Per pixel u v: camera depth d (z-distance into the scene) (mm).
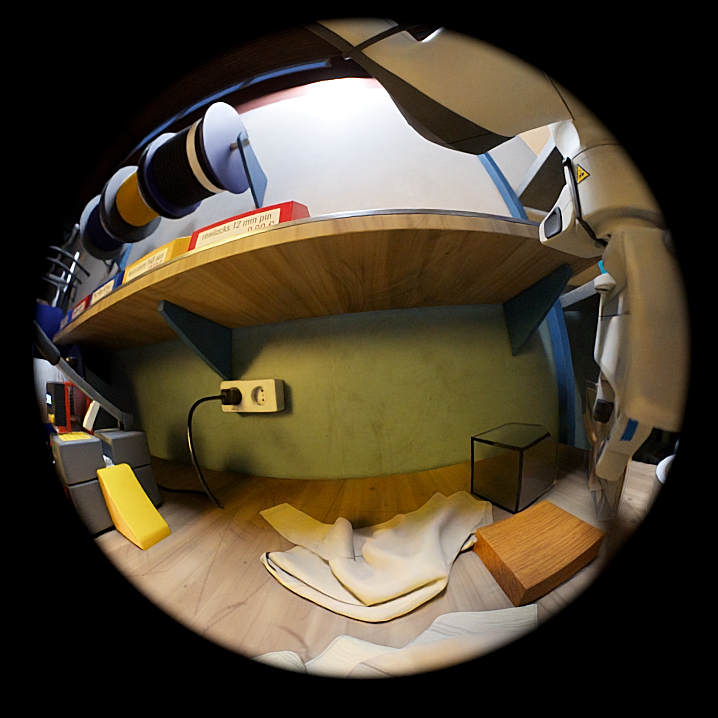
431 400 434
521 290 371
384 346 454
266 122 642
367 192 522
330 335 461
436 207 508
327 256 240
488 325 454
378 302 410
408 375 444
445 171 535
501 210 507
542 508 146
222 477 380
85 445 104
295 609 92
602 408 108
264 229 205
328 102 655
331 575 136
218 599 79
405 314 463
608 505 103
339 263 258
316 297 357
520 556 97
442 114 77
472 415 426
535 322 347
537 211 509
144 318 299
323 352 456
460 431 422
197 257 205
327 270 272
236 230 228
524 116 54
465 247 232
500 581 91
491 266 278
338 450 424
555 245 133
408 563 123
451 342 451
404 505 282
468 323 456
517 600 61
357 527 235
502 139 84
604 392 114
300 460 422
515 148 576
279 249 211
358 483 382
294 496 329
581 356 432
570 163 67
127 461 170
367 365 450
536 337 446
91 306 212
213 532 186
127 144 943
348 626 77
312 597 105
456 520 199
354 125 595
